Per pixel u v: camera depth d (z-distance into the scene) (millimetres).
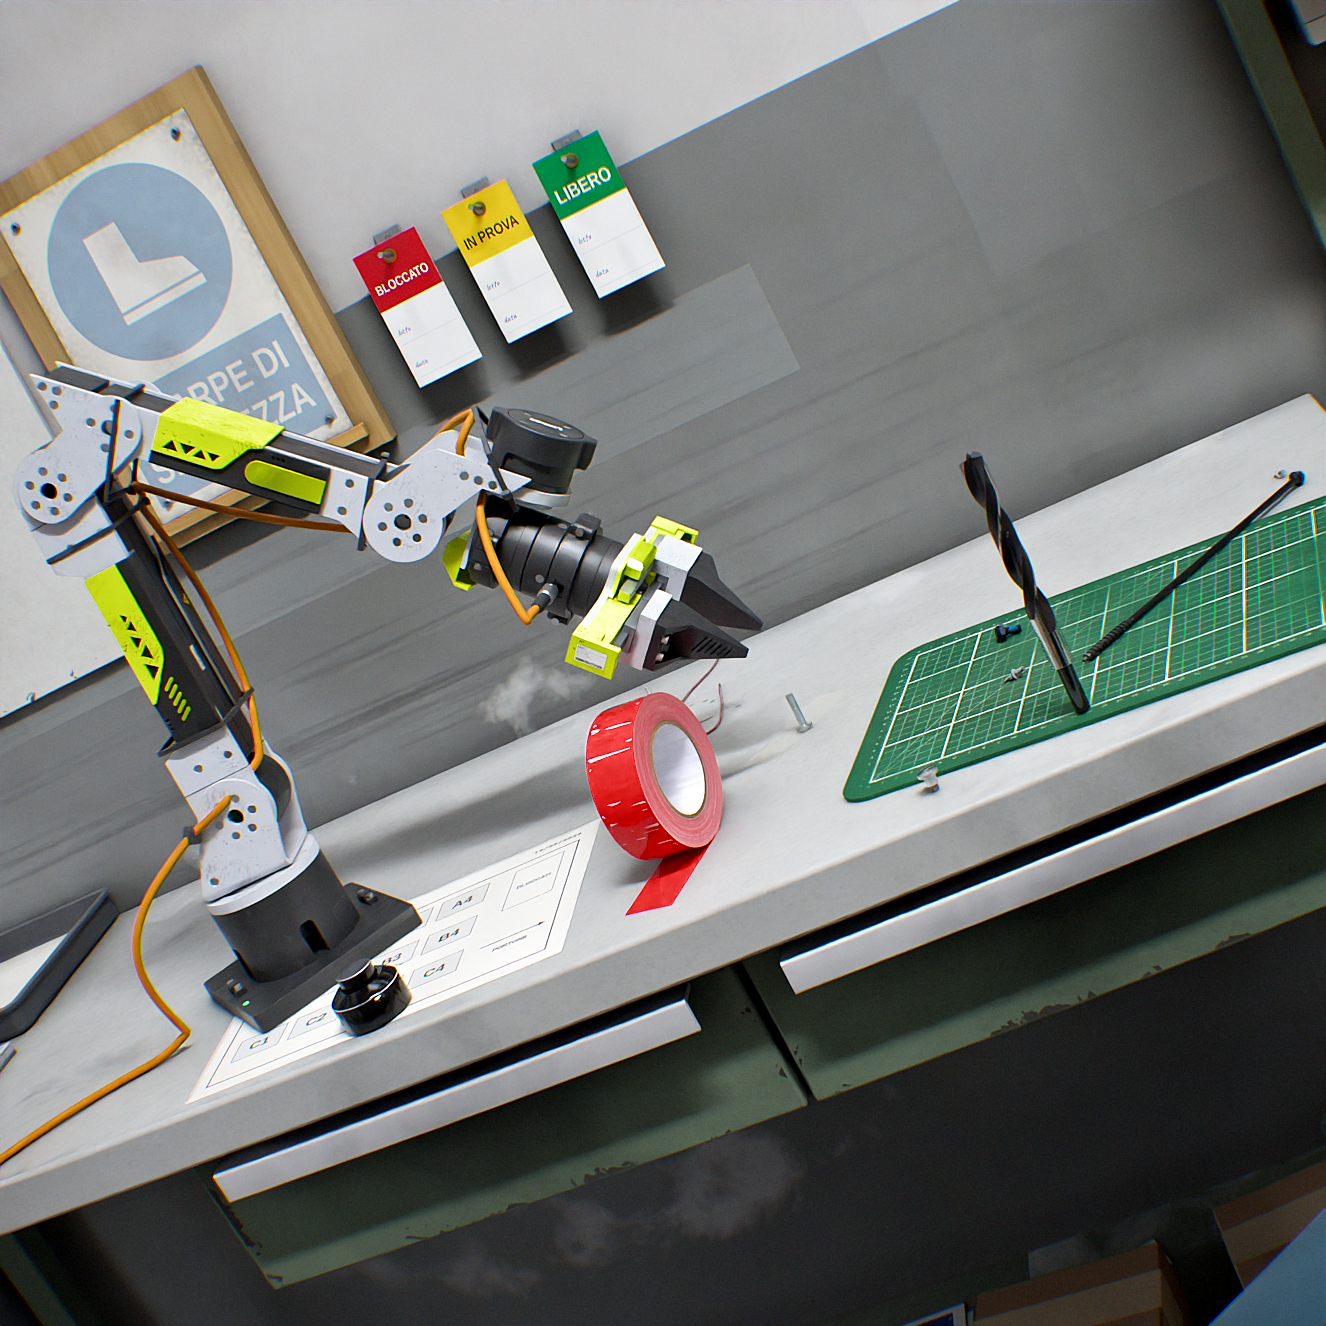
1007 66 1487
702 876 1237
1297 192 1478
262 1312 2005
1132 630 1254
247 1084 1280
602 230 1547
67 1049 1534
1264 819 1154
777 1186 1871
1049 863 1151
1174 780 1120
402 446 1653
